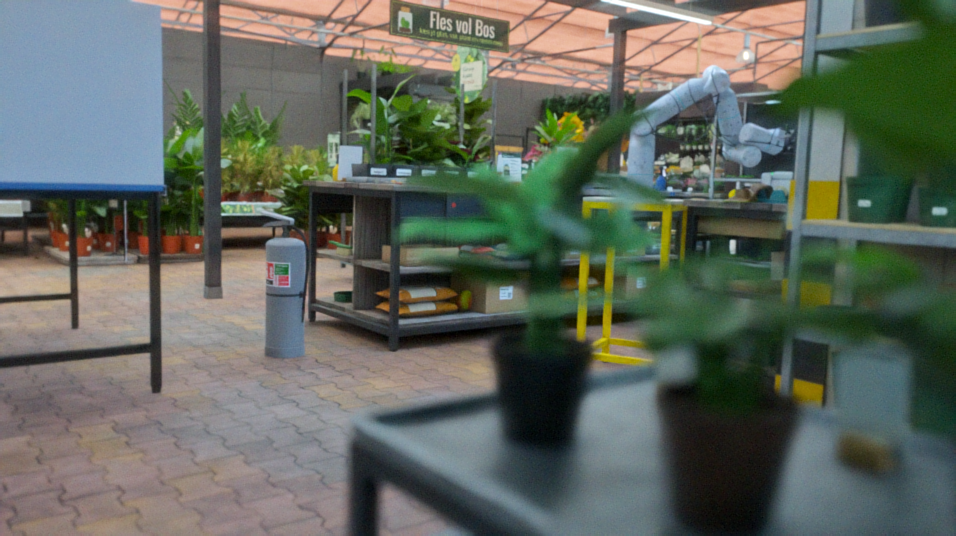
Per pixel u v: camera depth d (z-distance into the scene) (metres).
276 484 2.482
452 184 0.871
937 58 0.417
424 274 5.118
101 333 4.650
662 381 1.030
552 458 0.807
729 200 3.602
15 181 3.023
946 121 0.461
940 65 0.421
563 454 0.819
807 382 3.186
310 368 3.973
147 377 3.703
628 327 5.389
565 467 0.782
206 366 3.946
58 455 2.671
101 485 2.431
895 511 0.701
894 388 0.784
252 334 4.758
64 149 3.113
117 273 7.304
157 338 3.431
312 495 2.405
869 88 0.450
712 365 0.648
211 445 2.815
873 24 2.626
